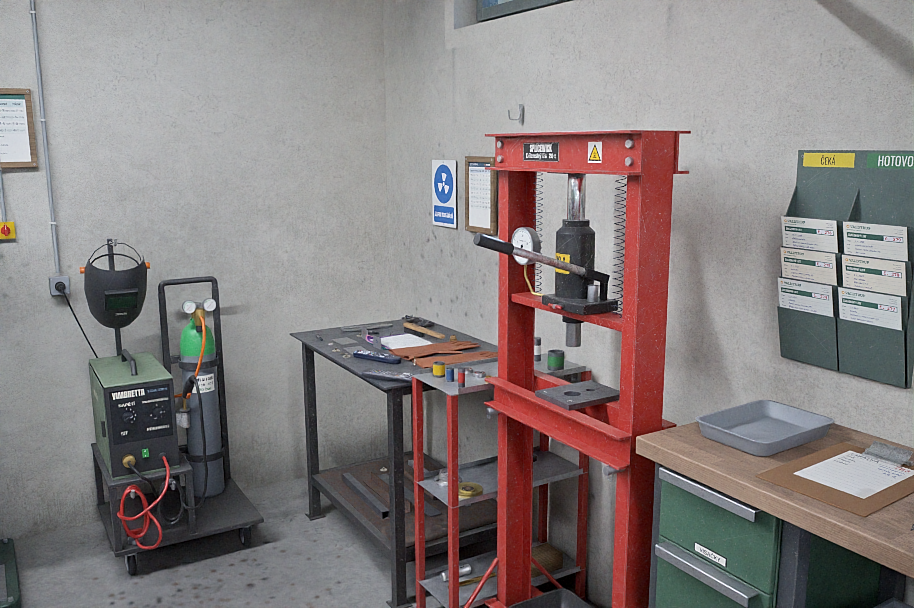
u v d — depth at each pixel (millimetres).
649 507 2032
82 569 3086
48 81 3117
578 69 2625
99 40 3185
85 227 3271
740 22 2062
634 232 1877
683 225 2304
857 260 1789
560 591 2531
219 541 3310
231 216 3568
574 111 2664
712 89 2163
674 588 1847
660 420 2001
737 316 2171
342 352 3042
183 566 3111
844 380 1913
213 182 3504
